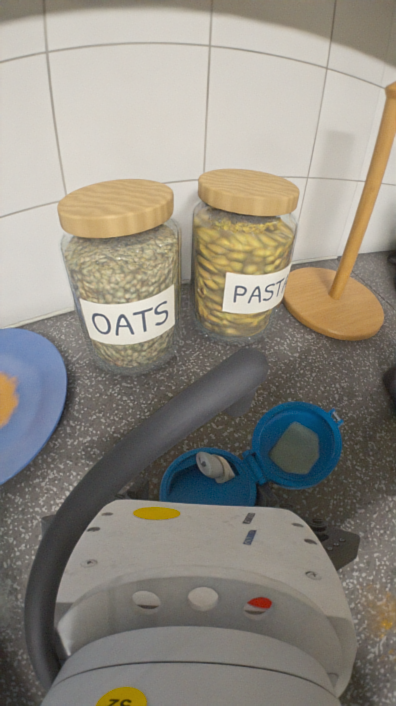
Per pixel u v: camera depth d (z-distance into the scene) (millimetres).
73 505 56
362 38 211
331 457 215
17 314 347
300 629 54
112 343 273
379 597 178
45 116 206
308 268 435
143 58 196
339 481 244
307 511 228
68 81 190
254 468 210
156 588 56
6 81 166
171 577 56
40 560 55
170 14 167
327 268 463
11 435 252
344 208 416
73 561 82
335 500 233
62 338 344
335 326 353
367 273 465
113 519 118
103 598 56
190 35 188
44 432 247
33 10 126
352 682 136
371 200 279
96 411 284
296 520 129
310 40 211
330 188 380
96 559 83
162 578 56
